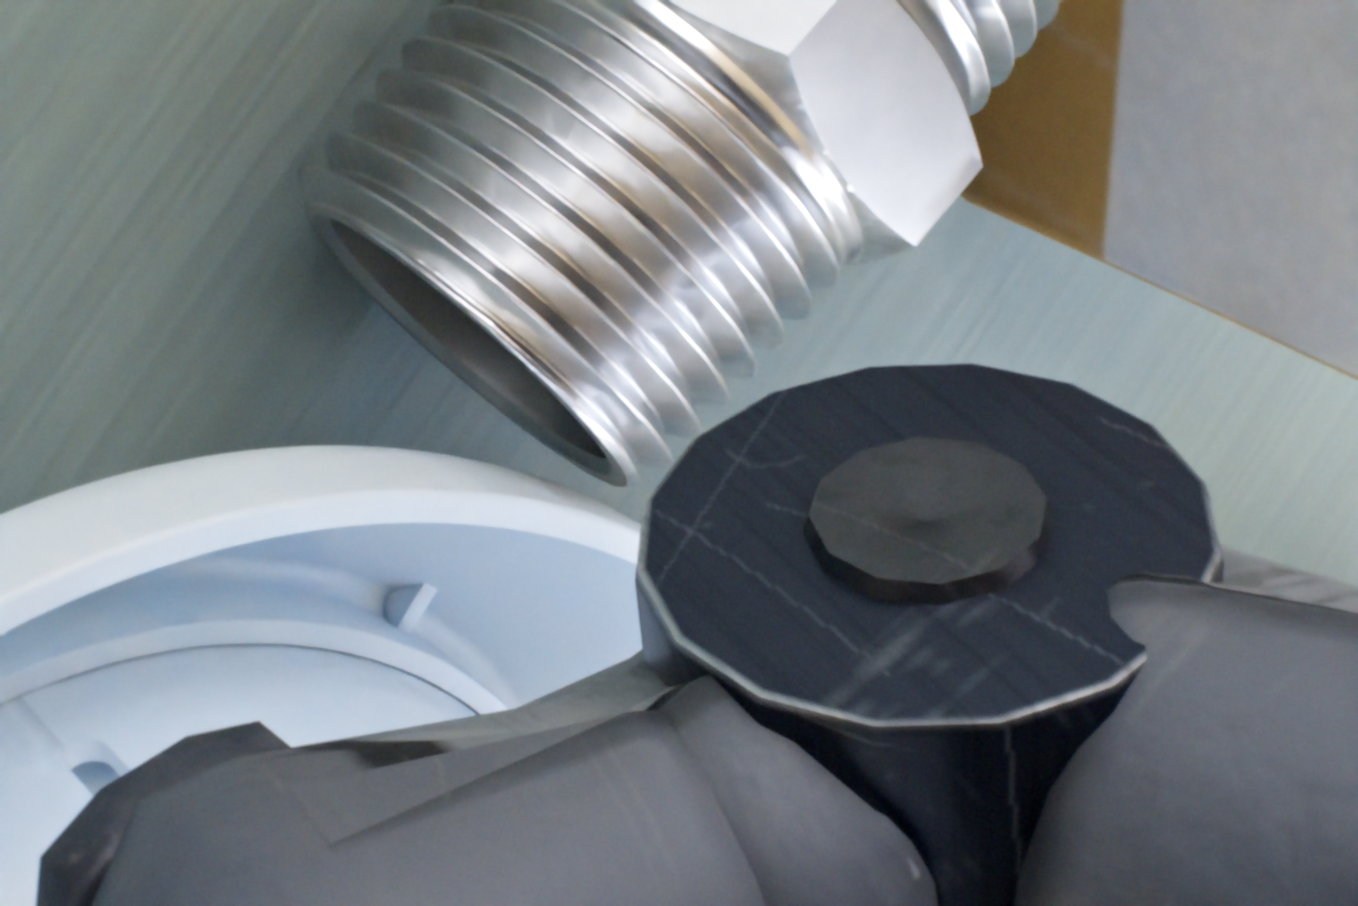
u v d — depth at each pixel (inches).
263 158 4.20
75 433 4.17
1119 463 2.31
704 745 2.10
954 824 2.11
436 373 4.64
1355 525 7.08
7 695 3.79
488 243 3.72
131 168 4.04
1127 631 2.11
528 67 3.82
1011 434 2.37
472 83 3.85
